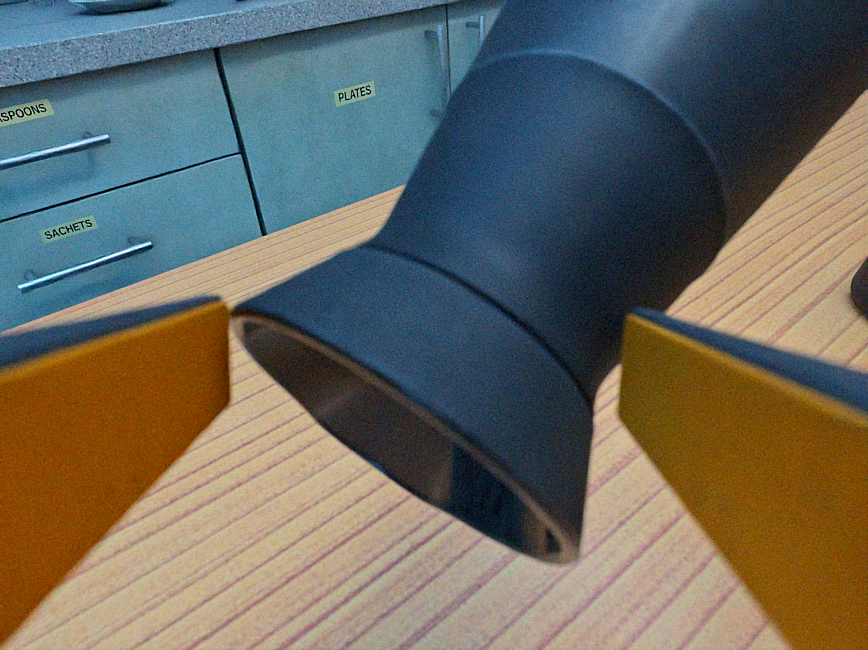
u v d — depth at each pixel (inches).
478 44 41.28
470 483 5.17
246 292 19.32
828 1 4.35
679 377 3.01
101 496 2.47
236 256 21.46
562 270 3.70
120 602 10.66
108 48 26.55
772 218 21.09
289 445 13.56
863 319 15.96
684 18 4.04
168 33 27.83
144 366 2.79
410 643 9.72
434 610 10.14
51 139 27.45
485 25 40.98
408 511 11.85
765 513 2.20
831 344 15.20
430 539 11.29
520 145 3.90
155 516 12.17
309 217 38.29
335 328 3.04
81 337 2.40
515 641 9.63
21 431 1.97
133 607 10.56
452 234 3.75
